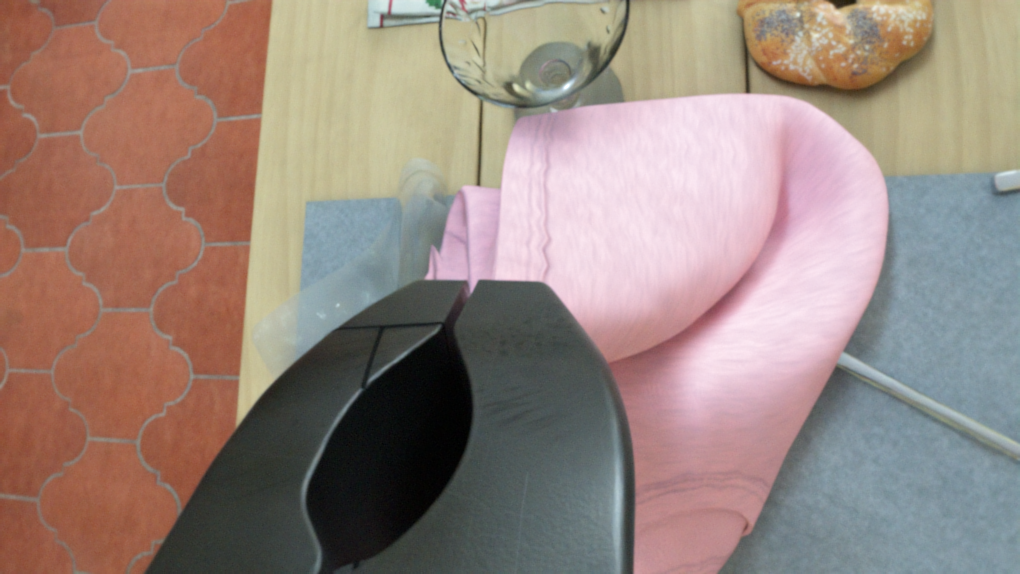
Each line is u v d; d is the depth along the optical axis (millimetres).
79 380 1465
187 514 93
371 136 413
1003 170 325
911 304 323
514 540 86
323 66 429
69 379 1472
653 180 290
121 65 1564
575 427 101
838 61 327
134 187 1506
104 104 1564
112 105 1554
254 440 104
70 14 1630
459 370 134
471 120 398
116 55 1573
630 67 379
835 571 314
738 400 271
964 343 315
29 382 1498
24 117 1619
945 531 305
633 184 286
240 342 1378
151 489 1380
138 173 1505
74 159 1558
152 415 1406
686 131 311
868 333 325
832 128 317
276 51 440
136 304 1455
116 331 1458
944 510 307
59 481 1441
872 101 344
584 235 241
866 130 343
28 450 1472
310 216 411
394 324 132
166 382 1408
